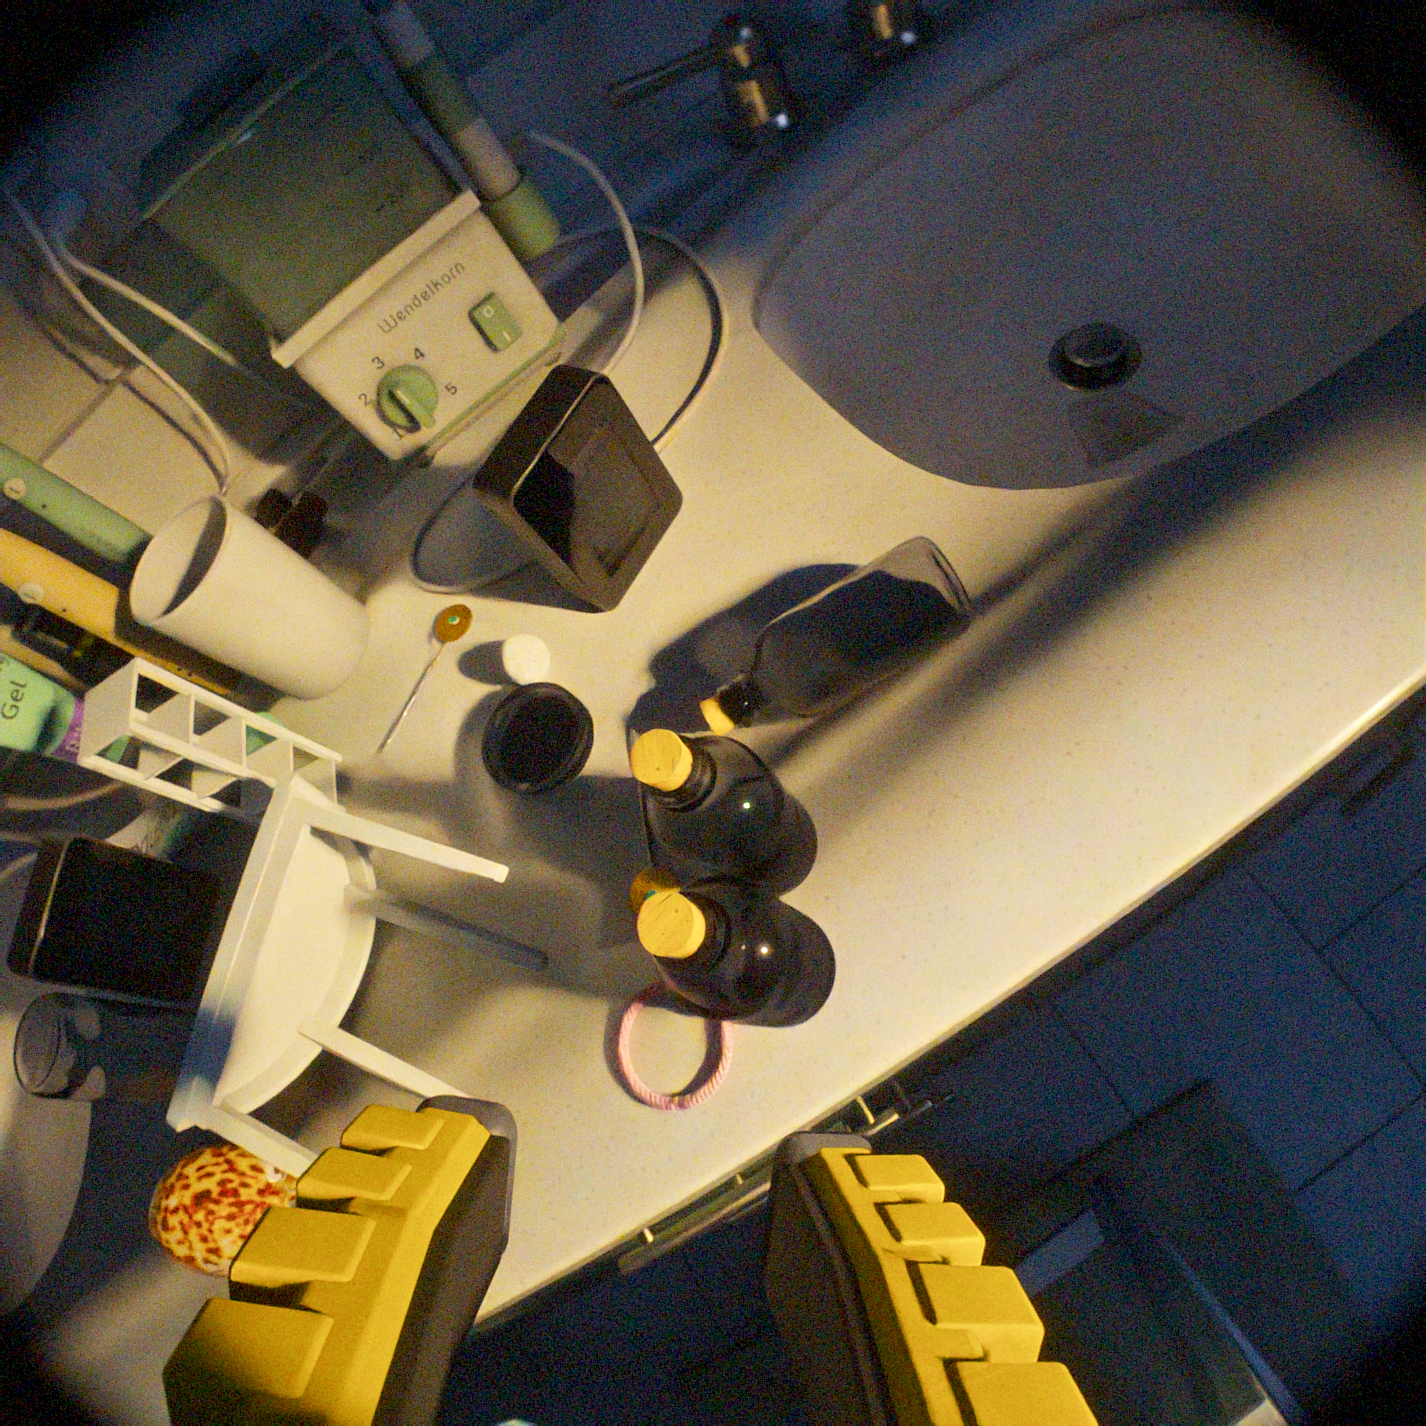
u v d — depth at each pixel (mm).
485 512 422
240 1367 54
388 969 339
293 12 370
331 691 414
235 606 348
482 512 423
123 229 405
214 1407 52
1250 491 272
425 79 319
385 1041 326
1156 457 468
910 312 543
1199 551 272
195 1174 299
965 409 533
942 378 548
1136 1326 399
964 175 485
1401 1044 837
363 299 363
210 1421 52
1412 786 927
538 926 319
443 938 318
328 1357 58
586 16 427
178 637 349
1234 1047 911
